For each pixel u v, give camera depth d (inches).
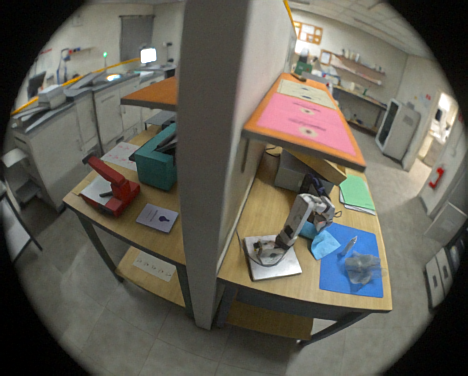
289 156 41.29
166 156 33.27
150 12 169.08
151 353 38.70
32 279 40.76
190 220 18.85
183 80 11.34
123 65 106.61
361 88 162.64
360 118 191.83
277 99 22.38
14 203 60.53
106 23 123.18
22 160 47.05
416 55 109.86
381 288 24.95
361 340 44.35
